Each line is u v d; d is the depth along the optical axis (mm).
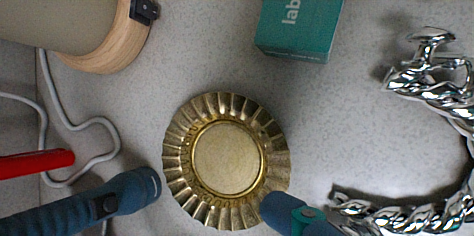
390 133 142
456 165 131
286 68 164
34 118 278
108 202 160
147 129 216
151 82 211
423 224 125
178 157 189
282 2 132
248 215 167
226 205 179
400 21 137
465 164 129
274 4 133
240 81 178
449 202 124
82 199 155
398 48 138
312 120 159
